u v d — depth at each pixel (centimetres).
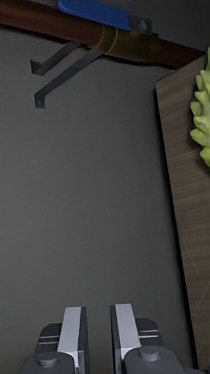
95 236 63.5
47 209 60.0
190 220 43.1
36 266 57.1
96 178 66.0
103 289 62.3
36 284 56.6
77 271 60.5
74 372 10.6
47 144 62.3
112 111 70.9
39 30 47.3
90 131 67.3
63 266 59.4
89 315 60.1
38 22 46.4
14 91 61.1
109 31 51.0
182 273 71.8
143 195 70.7
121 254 65.5
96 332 60.1
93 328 60.0
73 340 12.2
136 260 66.9
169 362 10.4
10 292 54.3
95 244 63.2
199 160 42.5
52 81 59.3
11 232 56.2
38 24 46.5
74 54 68.9
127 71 74.9
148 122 75.1
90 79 69.7
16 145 59.4
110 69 72.7
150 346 11.0
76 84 67.8
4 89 60.2
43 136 62.2
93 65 70.7
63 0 45.0
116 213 66.7
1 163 57.5
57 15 47.4
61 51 58.2
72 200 62.6
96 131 68.0
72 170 63.8
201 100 30.8
